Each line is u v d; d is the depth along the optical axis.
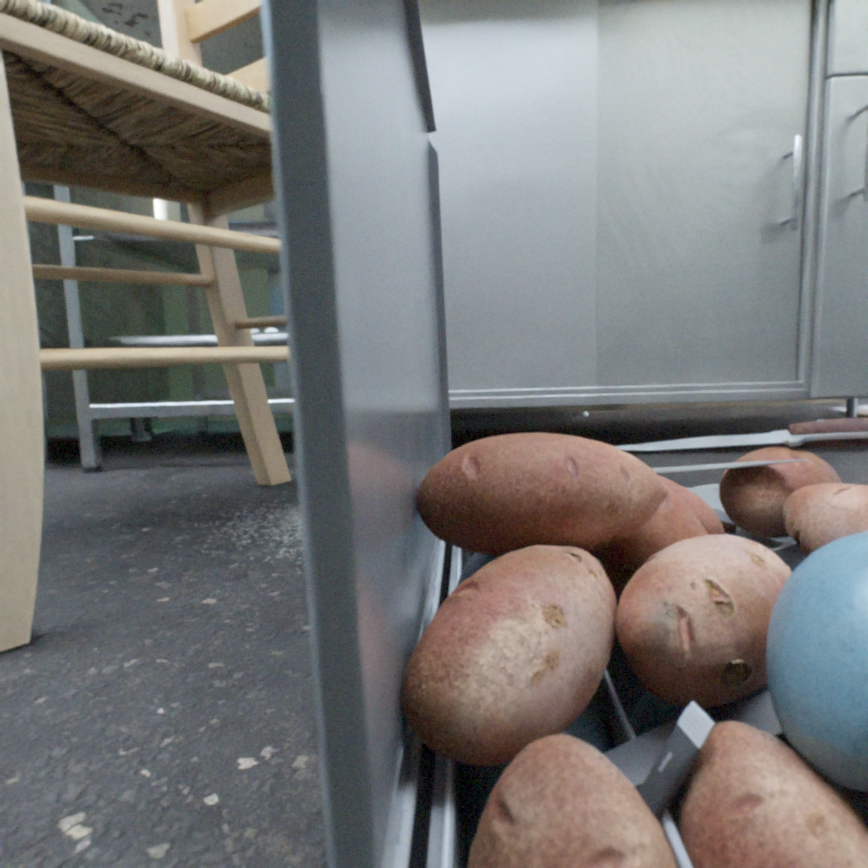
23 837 0.277
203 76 0.567
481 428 1.693
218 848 0.268
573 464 0.253
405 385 0.252
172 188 0.888
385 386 0.192
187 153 0.730
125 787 0.307
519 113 1.096
